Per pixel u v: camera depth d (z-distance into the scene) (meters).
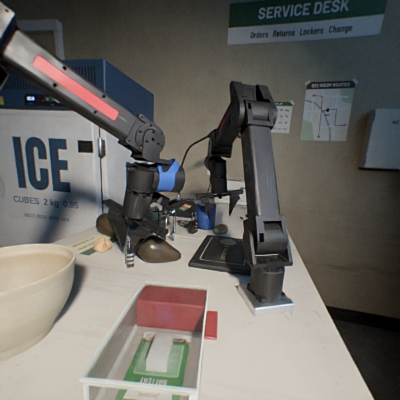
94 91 0.361
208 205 0.769
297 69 1.512
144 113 1.567
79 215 1.191
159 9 1.622
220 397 0.249
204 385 0.261
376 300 1.688
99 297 0.413
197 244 0.707
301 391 0.262
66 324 0.343
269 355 0.307
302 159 1.611
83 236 0.719
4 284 0.355
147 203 0.468
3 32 0.282
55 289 0.288
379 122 1.399
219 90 1.640
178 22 1.611
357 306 1.726
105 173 1.181
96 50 1.774
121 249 0.635
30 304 0.263
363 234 1.620
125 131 0.401
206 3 1.552
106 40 1.743
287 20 1.470
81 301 0.399
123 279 0.479
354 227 1.624
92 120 0.389
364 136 1.496
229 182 1.388
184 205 1.108
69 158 1.138
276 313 0.396
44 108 1.240
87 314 0.367
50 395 0.245
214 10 1.550
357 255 1.656
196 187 1.815
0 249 0.352
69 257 0.359
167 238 0.746
